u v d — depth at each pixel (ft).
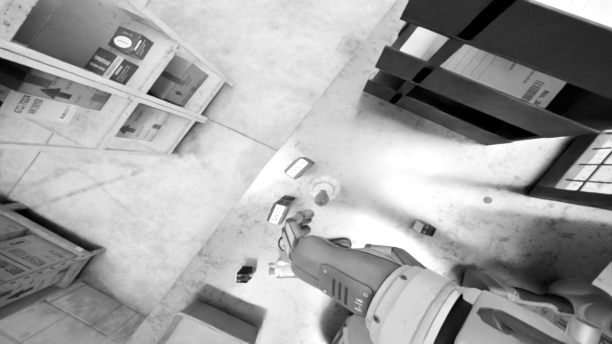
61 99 2.555
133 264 4.786
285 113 4.538
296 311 1.362
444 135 1.298
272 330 1.373
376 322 0.290
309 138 1.361
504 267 1.267
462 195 1.288
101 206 4.854
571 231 1.240
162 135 4.332
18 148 2.269
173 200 4.721
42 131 4.981
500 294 1.045
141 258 4.772
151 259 4.754
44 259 4.085
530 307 1.255
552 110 0.924
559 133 0.859
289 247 0.522
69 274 4.474
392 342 0.257
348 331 1.102
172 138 4.315
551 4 0.603
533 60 0.594
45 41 2.440
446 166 1.296
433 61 0.779
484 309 0.251
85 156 4.892
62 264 4.038
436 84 0.909
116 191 4.828
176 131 4.309
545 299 1.083
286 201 1.212
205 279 1.409
